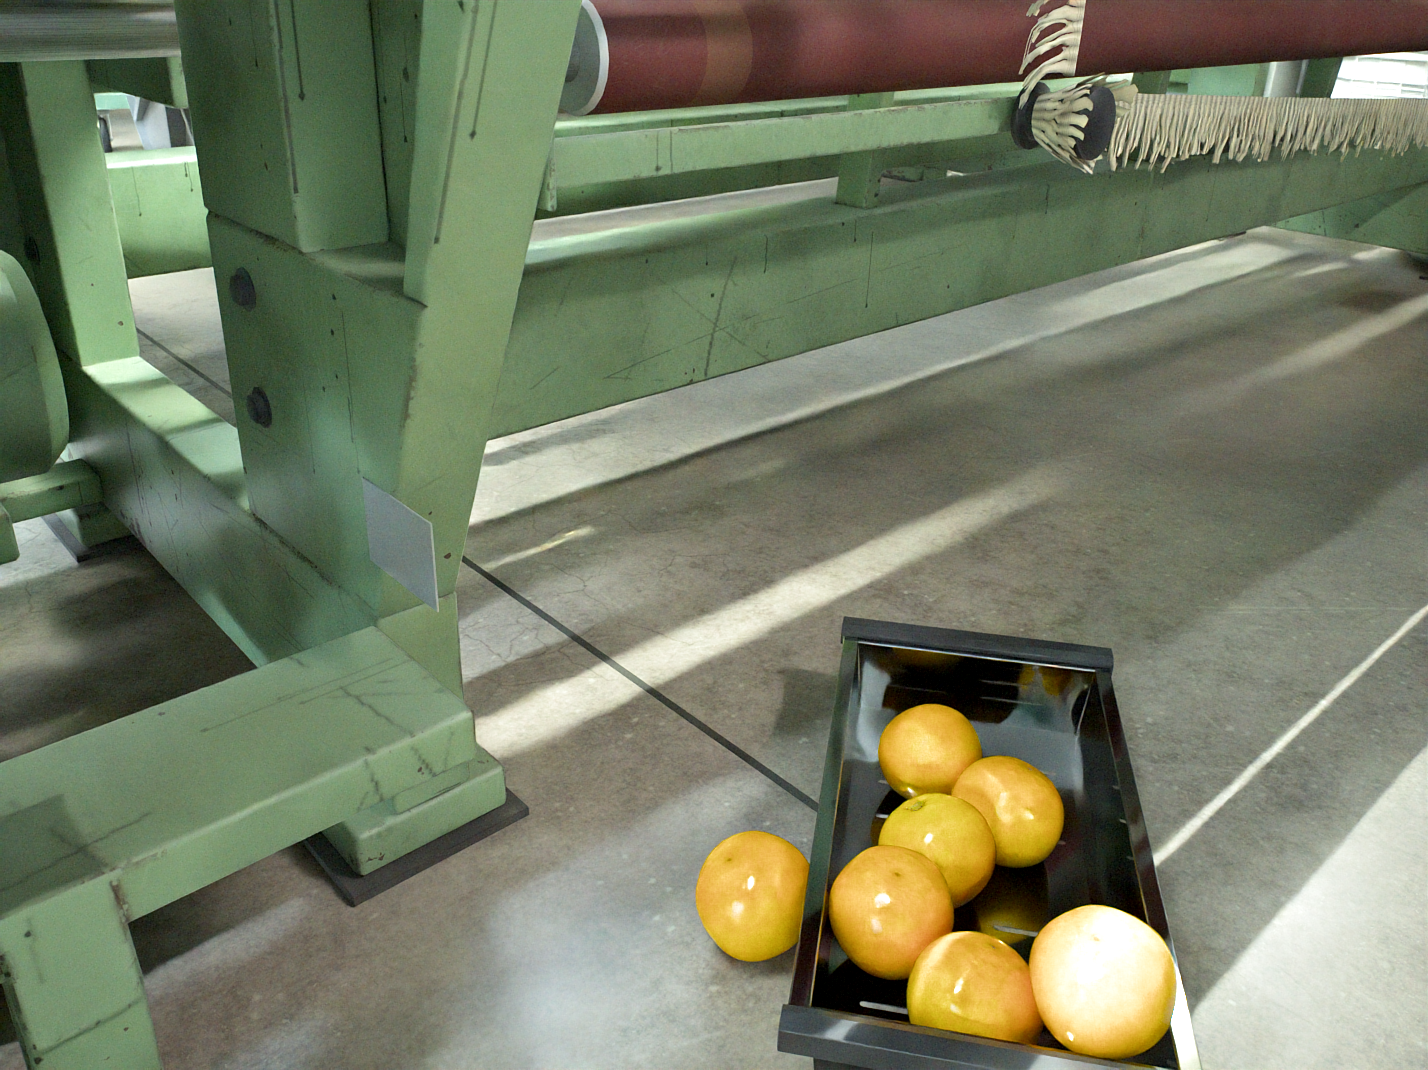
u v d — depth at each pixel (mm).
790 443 1527
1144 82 1572
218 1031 677
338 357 657
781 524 1307
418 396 607
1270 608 1162
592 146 577
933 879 702
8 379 954
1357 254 2669
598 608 1128
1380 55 3352
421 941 743
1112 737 859
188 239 1463
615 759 916
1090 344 1968
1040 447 1538
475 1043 674
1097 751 884
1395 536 1321
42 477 1170
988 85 2601
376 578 698
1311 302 2263
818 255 1189
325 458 711
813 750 933
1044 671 948
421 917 761
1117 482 1439
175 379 1693
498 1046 673
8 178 1134
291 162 644
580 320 1006
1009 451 1522
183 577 1037
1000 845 786
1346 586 1209
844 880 708
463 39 482
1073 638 1100
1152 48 1087
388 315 596
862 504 1361
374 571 698
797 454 1494
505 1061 664
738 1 753
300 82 632
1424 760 943
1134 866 739
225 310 778
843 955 740
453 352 602
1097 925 622
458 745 636
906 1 861
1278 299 2277
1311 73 1952
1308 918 781
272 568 842
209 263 1490
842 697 896
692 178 1999
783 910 701
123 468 1101
